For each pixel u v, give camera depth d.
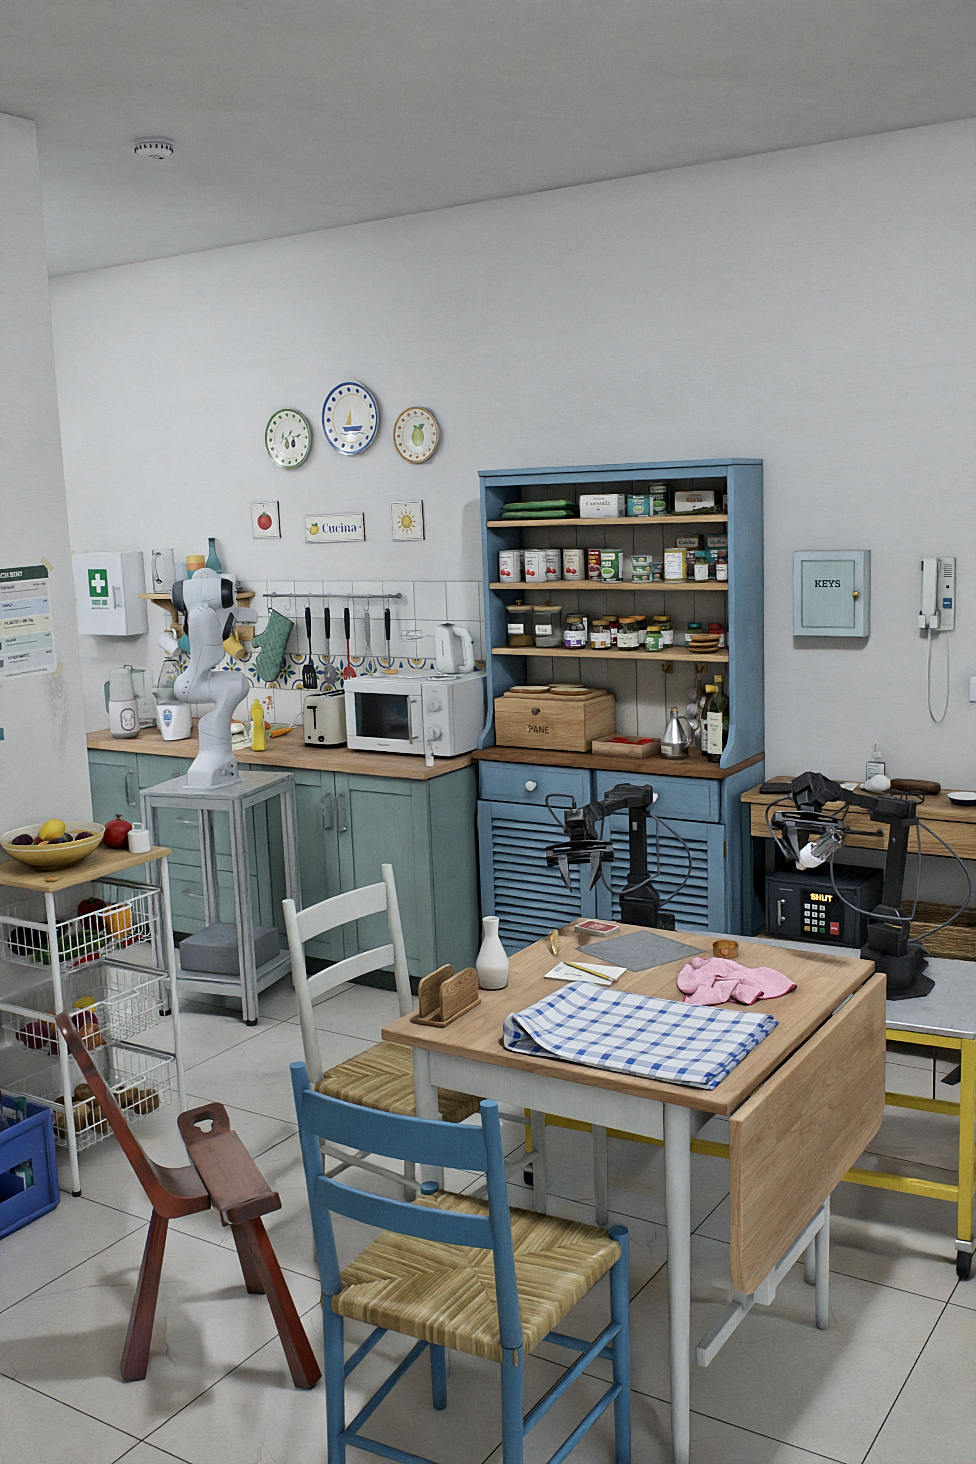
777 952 3.037
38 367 3.754
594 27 3.133
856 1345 2.858
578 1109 2.509
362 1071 3.214
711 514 4.552
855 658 4.466
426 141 4.079
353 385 5.344
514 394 4.993
